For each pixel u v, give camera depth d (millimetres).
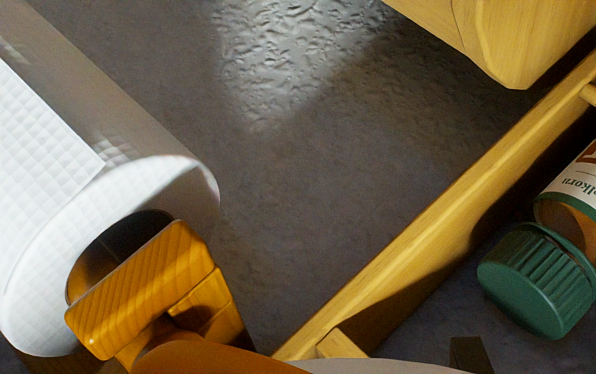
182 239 208
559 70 310
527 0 241
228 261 338
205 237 264
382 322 289
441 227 268
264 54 400
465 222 287
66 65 243
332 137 368
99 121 224
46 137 213
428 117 368
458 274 324
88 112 226
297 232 342
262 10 417
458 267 325
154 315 209
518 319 290
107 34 420
